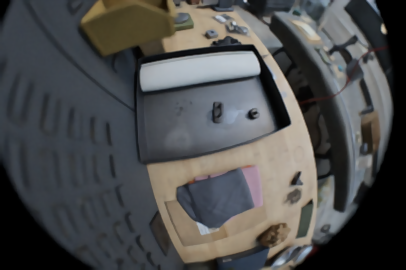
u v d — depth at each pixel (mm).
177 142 286
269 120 305
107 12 106
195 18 523
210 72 320
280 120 298
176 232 170
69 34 89
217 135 293
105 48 155
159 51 360
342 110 437
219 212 182
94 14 131
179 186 238
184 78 316
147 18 138
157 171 255
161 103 332
